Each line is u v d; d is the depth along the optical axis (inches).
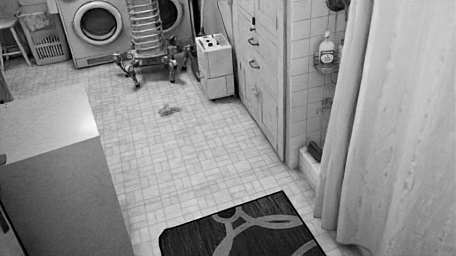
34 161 57.13
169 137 113.24
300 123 93.01
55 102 69.28
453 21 42.70
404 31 52.50
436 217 53.23
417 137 51.48
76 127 62.25
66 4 141.95
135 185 97.13
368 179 65.81
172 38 152.68
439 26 44.85
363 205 68.92
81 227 66.08
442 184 50.78
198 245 80.47
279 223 84.10
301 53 83.65
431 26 46.66
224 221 85.41
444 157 49.20
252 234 82.06
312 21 80.83
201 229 83.92
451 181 49.41
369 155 63.57
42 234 63.15
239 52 117.59
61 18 143.78
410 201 55.50
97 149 61.05
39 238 63.21
